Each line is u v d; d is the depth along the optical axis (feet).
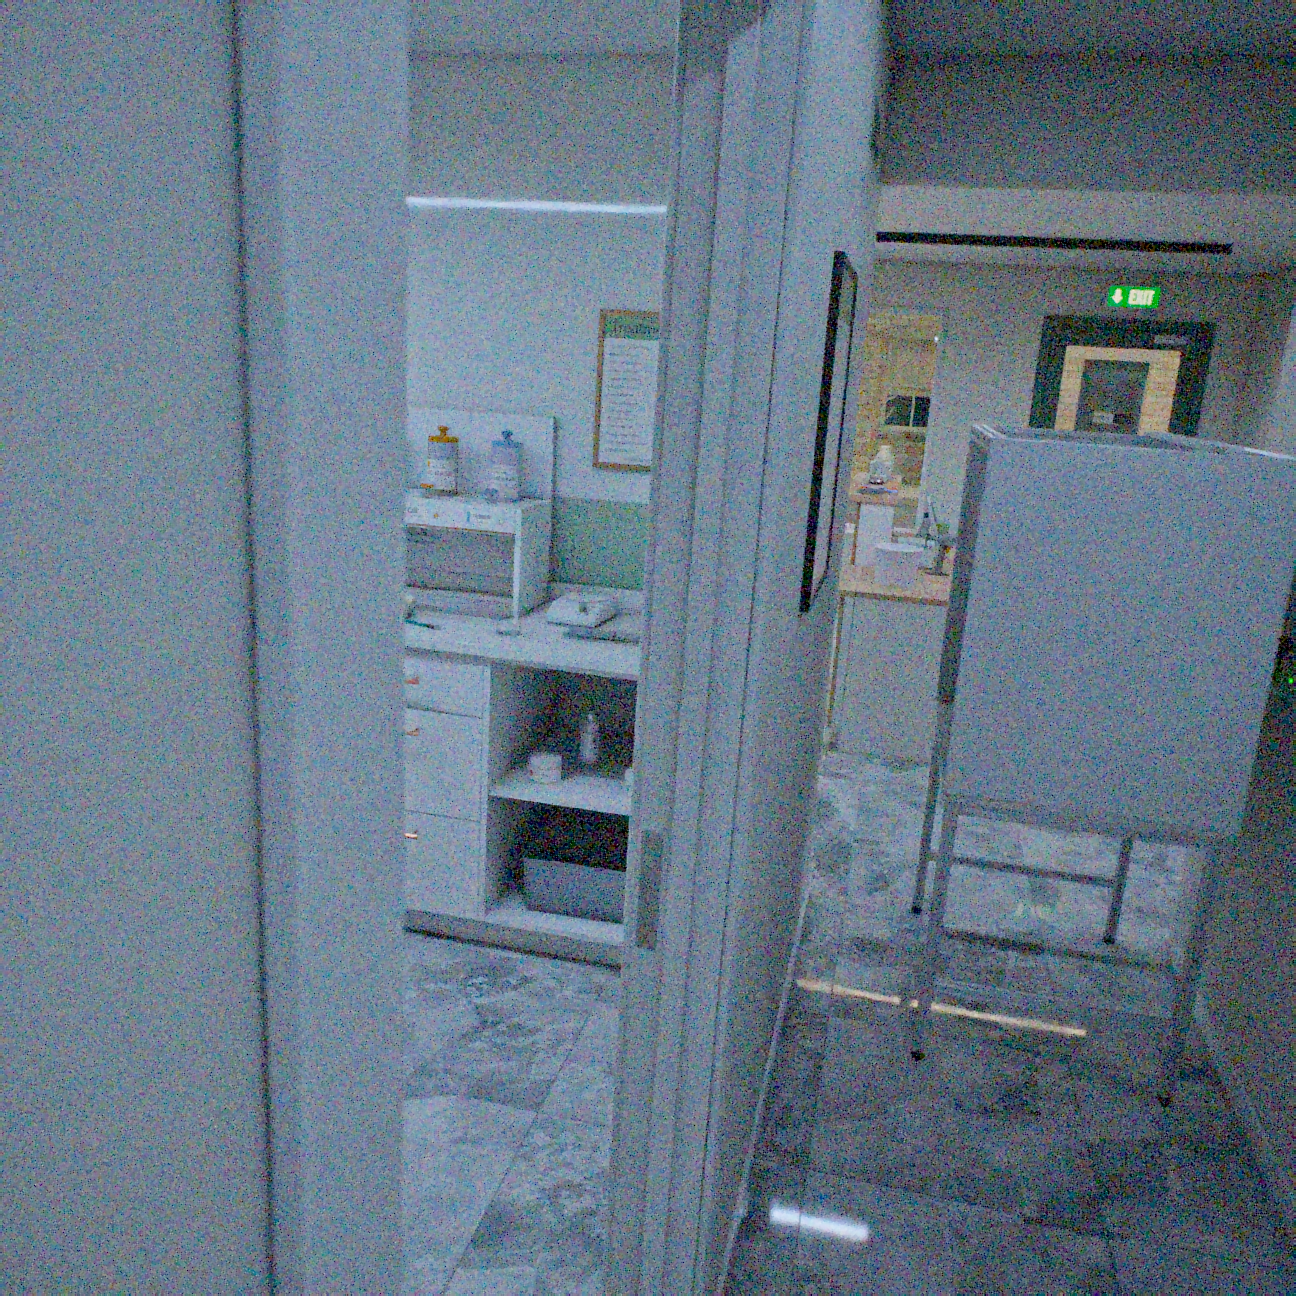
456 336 10.903
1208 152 9.071
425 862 10.073
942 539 17.154
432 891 10.127
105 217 0.729
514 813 10.579
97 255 0.726
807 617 7.290
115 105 0.726
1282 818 8.399
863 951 10.631
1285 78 8.832
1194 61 8.948
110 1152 0.847
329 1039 1.085
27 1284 0.774
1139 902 12.024
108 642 0.779
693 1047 4.809
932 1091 8.593
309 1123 1.067
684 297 4.086
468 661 9.507
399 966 1.233
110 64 0.718
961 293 25.226
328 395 0.943
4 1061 0.728
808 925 11.068
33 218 0.671
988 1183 7.638
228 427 0.887
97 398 0.741
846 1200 7.397
